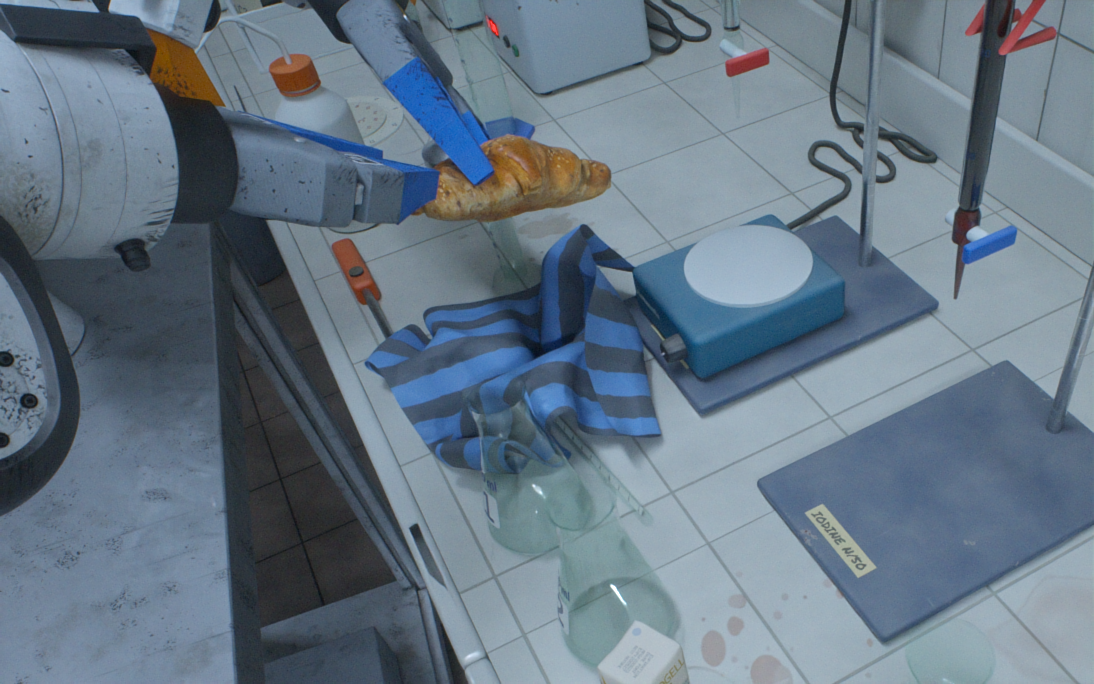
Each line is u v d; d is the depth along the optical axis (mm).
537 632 652
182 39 379
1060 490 686
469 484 744
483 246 949
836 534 673
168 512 756
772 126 1063
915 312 824
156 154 363
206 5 382
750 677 620
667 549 691
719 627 646
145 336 903
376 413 802
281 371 1213
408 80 551
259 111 1161
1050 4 798
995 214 931
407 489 746
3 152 318
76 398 345
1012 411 740
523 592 674
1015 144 885
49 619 695
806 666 622
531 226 966
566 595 586
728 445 754
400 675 1498
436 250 950
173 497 766
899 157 1007
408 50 546
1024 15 412
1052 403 742
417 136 1098
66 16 340
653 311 802
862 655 625
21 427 320
